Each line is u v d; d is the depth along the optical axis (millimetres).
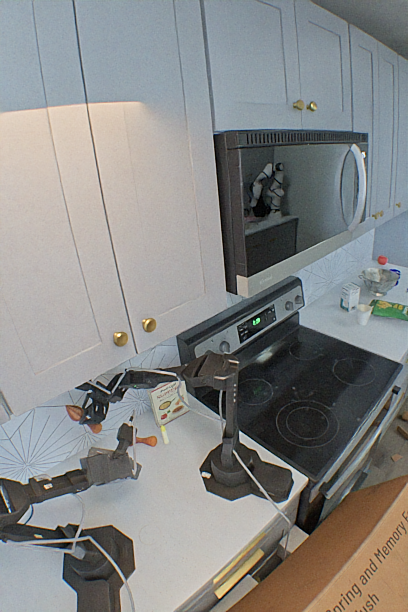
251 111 770
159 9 536
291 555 883
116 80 528
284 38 775
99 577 644
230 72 691
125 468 684
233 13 650
